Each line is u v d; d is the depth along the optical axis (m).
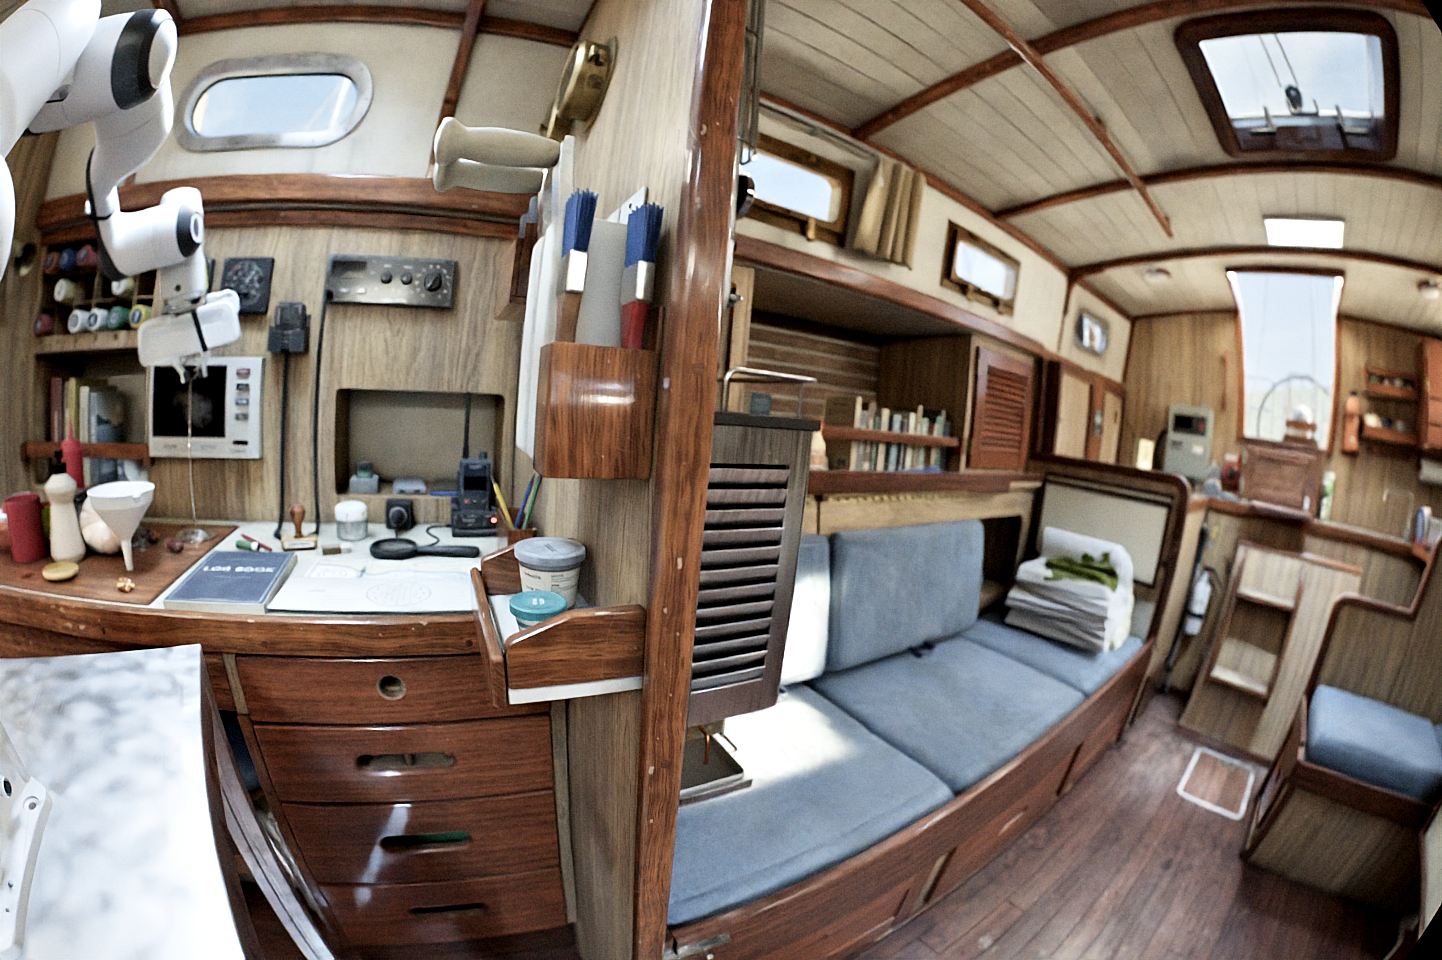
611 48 0.567
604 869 0.535
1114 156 0.907
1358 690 0.568
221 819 0.201
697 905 0.551
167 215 0.421
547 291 0.407
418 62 0.732
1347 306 0.960
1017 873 0.927
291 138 0.667
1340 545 0.987
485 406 1.153
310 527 0.827
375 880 0.518
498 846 0.606
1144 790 1.113
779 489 0.579
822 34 0.823
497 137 0.366
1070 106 0.789
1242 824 0.757
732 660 0.588
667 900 0.423
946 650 1.403
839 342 1.975
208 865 0.139
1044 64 0.694
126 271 0.410
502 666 0.351
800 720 1.043
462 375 0.962
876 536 1.230
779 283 1.359
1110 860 0.869
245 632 0.420
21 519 0.312
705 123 0.326
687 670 0.386
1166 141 0.804
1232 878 0.582
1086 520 1.642
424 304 0.885
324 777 0.482
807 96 1.056
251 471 0.781
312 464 0.843
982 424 1.722
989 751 0.898
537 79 0.850
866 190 1.271
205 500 0.735
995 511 1.720
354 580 0.615
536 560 0.480
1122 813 1.042
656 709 0.379
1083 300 1.958
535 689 0.364
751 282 1.224
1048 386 1.874
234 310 0.625
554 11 0.761
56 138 0.316
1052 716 1.009
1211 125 0.648
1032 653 1.353
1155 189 1.041
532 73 0.841
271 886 0.340
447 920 0.576
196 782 0.191
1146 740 1.389
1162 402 2.093
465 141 0.357
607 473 0.377
